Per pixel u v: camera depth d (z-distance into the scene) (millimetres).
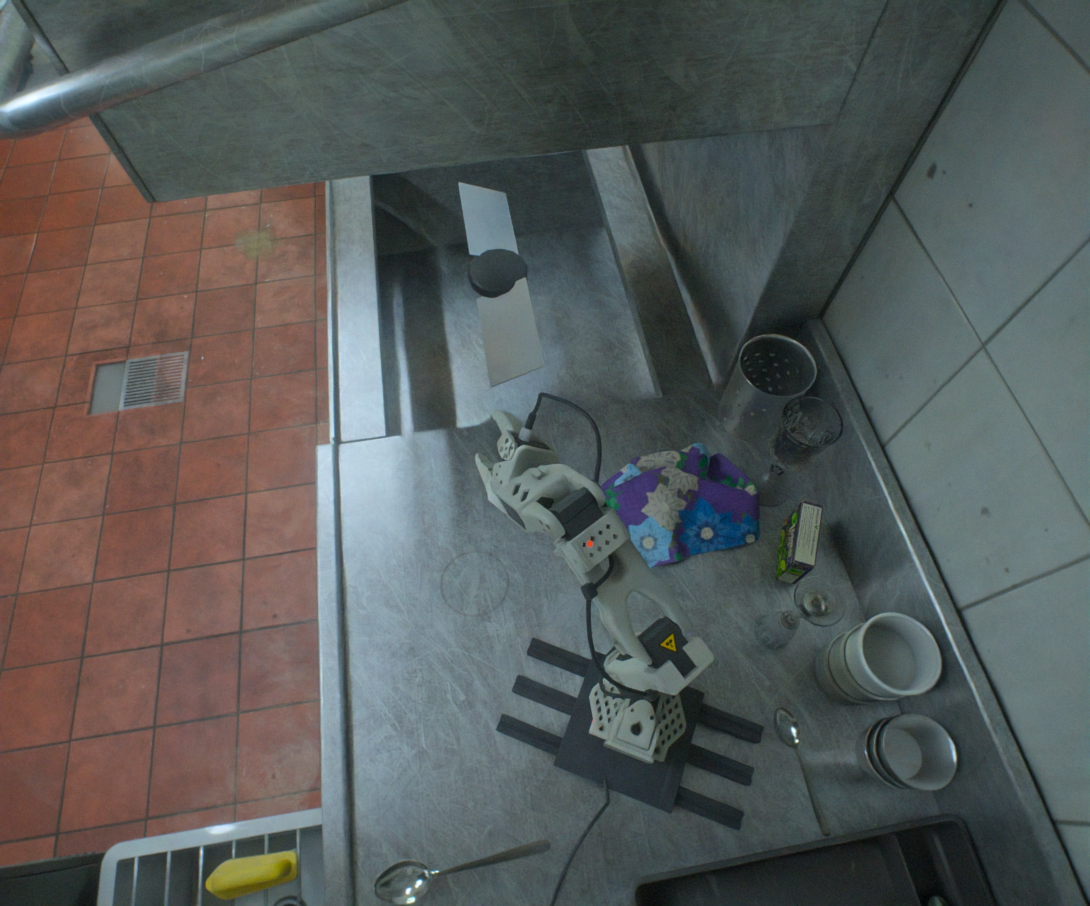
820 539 853
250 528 1806
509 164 1292
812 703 760
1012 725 615
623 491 862
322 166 521
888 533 727
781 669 778
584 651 790
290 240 2312
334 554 836
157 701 1597
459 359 1312
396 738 746
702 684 771
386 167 532
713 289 927
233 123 476
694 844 695
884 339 723
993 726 608
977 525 623
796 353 852
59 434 1949
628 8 449
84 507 1837
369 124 495
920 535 697
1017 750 598
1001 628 611
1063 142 470
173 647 1657
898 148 609
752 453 913
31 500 1849
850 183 640
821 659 758
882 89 548
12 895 987
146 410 1986
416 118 498
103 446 1929
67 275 2247
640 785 698
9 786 1508
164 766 1529
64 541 1791
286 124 484
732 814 690
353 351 998
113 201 2417
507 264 1117
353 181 1175
